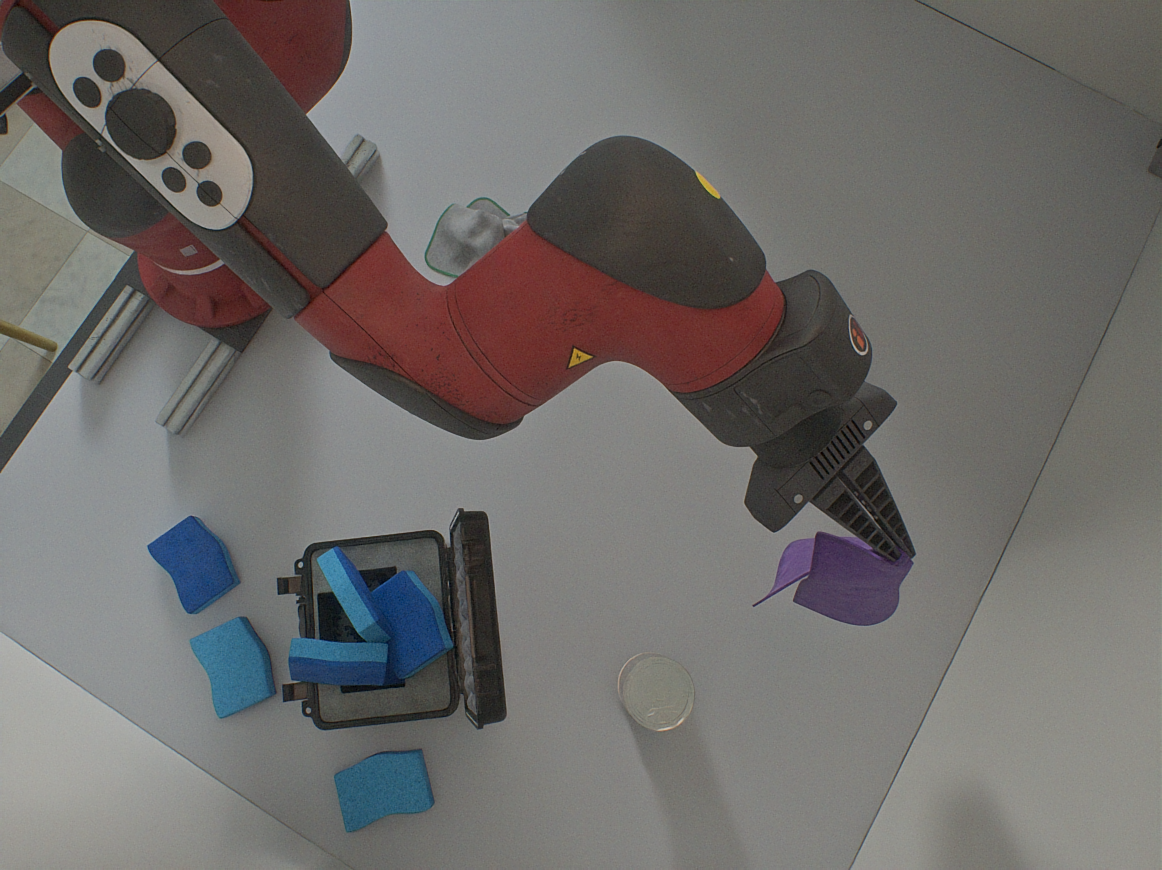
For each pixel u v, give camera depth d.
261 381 1.072
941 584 1.015
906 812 0.899
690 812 0.963
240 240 0.413
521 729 0.983
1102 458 0.911
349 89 1.158
